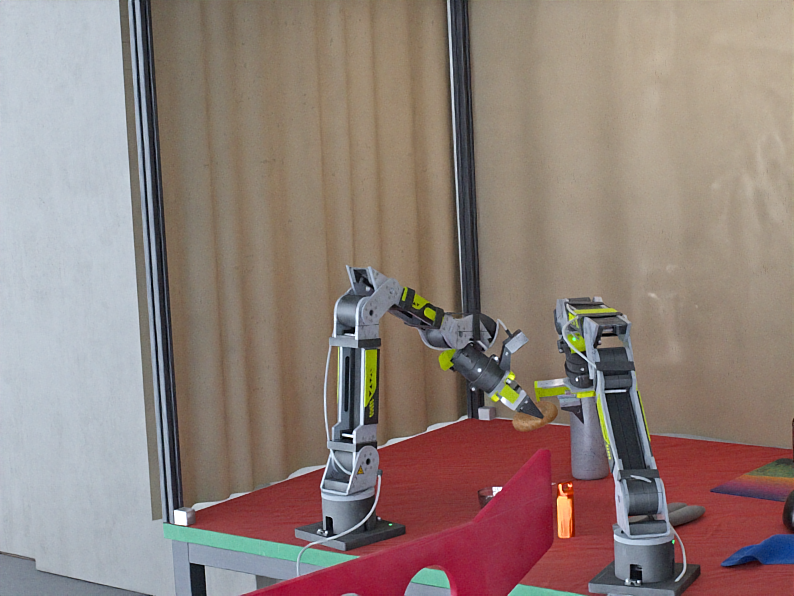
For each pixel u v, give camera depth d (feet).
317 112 12.038
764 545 9.628
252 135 11.587
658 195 12.504
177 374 11.080
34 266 17.792
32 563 18.744
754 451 12.080
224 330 11.482
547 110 12.916
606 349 9.841
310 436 12.232
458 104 13.202
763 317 12.109
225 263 11.439
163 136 10.921
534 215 13.130
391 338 12.894
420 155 13.081
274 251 11.776
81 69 16.974
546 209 13.040
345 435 10.491
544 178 13.013
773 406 12.163
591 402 11.441
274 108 11.743
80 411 17.675
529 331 13.316
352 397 10.561
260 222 11.669
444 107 13.181
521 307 13.325
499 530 4.723
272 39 11.691
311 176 12.037
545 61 12.868
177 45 11.008
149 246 10.745
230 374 11.529
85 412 17.631
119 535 17.582
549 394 10.959
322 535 10.359
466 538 4.636
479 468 11.985
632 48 12.432
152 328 10.809
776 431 12.176
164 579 17.272
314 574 4.278
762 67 11.864
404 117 12.802
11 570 18.522
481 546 4.678
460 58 13.126
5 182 18.287
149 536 17.315
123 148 16.773
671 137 12.395
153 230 10.686
